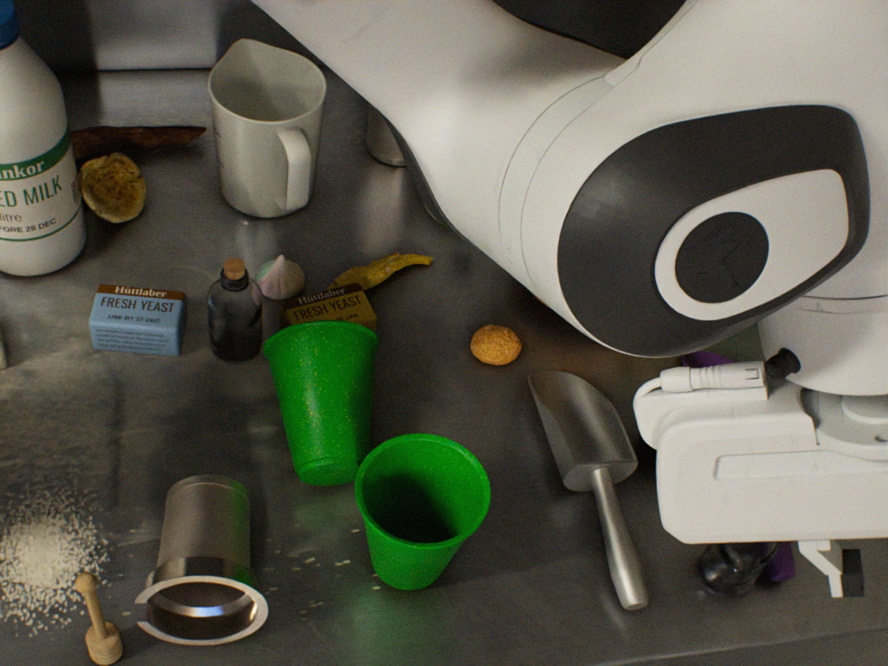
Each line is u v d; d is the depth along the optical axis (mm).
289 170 928
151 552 814
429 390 926
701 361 976
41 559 801
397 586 810
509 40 465
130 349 907
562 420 922
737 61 384
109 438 864
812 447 510
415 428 903
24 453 848
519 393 935
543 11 1135
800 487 524
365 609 809
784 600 853
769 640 833
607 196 375
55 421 867
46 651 764
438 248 1018
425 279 995
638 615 832
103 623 729
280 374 853
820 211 387
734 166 372
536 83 433
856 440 493
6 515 817
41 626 773
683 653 819
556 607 827
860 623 850
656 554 863
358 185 1052
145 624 754
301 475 834
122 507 832
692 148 373
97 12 1045
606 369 961
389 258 987
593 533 867
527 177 405
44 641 767
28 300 930
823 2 381
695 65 386
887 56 389
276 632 791
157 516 831
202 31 1082
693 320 390
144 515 831
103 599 790
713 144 374
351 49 439
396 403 915
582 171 380
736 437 516
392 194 1050
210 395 898
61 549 807
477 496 768
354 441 831
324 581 817
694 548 870
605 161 376
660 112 381
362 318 916
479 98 455
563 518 872
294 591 810
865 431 496
